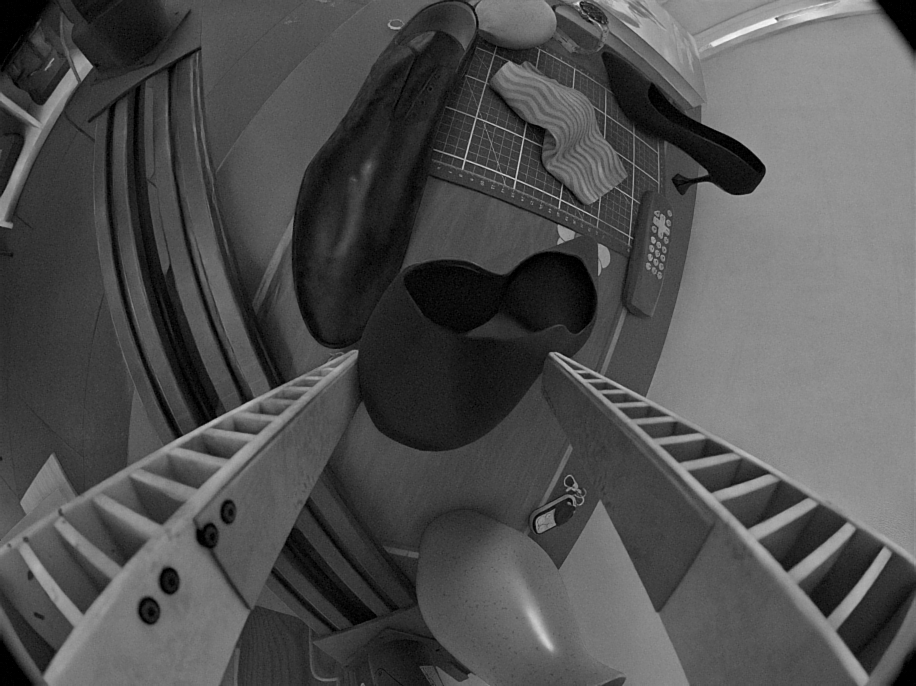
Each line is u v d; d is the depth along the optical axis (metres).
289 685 0.304
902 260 0.095
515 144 0.266
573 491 0.339
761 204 0.321
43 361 0.414
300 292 0.211
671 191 0.352
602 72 0.297
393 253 0.218
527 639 0.139
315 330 0.216
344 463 0.251
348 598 0.260
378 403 0.091
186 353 0.192
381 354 0.086
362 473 0.257
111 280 0.135
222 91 0.568
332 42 0.196
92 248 0.483
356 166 0.181
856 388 0.155
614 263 0.322
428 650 0.237
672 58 0.275
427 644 0.244
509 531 0.230
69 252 0.436
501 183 0.266
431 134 0.187
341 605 0.244
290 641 0.414
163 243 0.594
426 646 0.241
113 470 0.564
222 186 0.191
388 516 0.269
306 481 0.060
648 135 0.327
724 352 0.343
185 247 0.158
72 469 0.477
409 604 0.242
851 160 0.149
